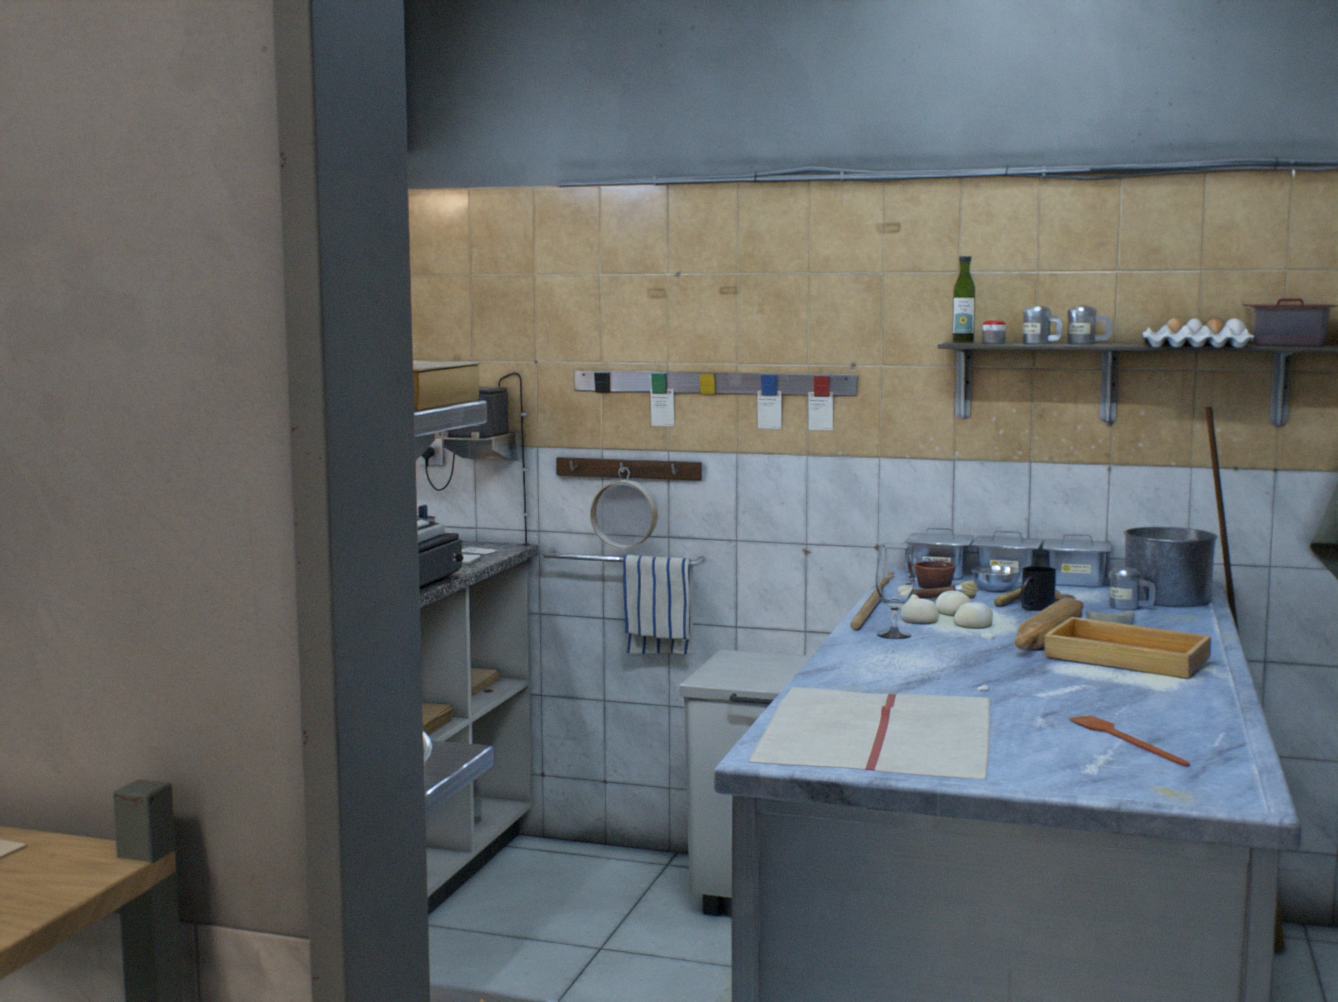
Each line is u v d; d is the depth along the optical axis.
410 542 1.142
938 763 2.462
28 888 1.009
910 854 2.427
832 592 4.302
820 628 4.327
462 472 4.601
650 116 4.268
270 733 1.072
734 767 2.433
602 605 4.522
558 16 4.308
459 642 4.169
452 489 4.619
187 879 1.112
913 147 4.061
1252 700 2.820
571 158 4.356
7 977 1.175
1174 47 3.832
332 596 1.032
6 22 1.055
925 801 2.336
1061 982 2.381
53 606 1.114
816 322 4.207
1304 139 3.771
